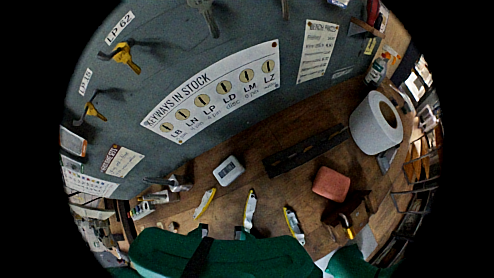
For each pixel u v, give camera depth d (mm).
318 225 190
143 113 115
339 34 117
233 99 191
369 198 133
